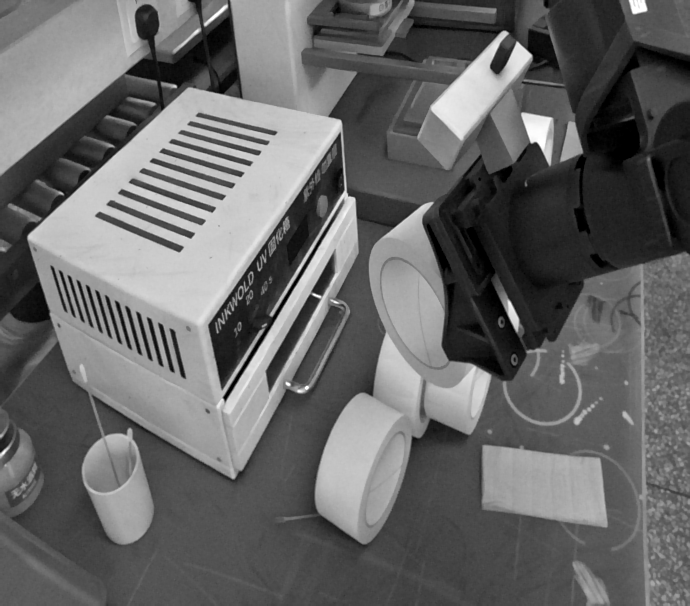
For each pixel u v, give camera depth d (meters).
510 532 0.521
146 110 1.324
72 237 0.640
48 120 0.778
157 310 0.554
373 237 0.901
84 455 0.635
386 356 0.601
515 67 0.367
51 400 0.700
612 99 0.284
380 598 0.490
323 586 0.504
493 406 0.639
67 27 0.802
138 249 0.617
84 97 0.836
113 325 0.607
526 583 0.482
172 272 0.585
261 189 0.683
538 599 0.470
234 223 0.639
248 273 0.598
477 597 0.479
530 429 0.607
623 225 0.282
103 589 0.493
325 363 0.676
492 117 0.343
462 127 0.327
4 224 1.032
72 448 0.643
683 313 1.572
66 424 0.671
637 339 0.674
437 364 0.439
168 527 0.563
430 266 0.411
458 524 0.536
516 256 0.339
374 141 1.016
